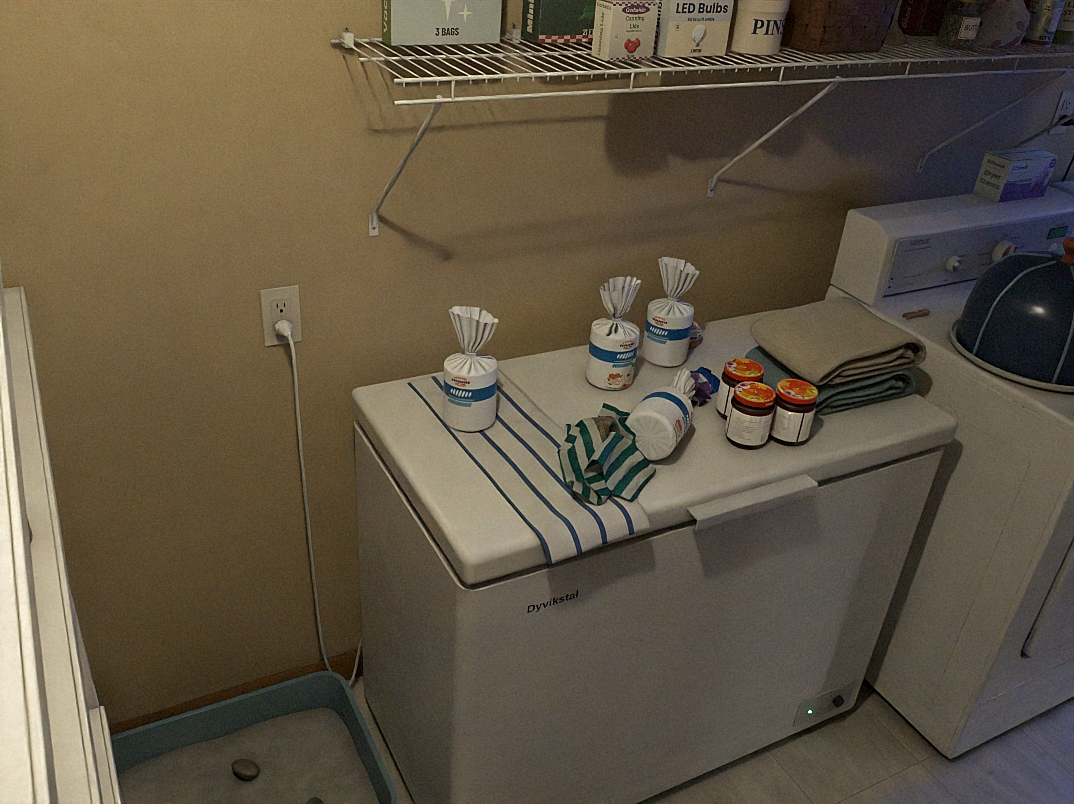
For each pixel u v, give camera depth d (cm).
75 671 83.5
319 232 168.5
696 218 208.1
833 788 209.0
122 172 148.1
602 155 188.6
